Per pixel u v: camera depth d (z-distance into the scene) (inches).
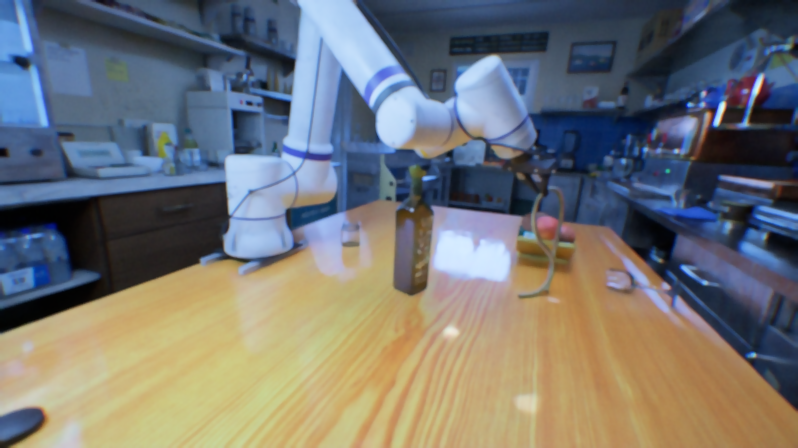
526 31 145.49
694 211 51.67
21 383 19.55
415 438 17.26
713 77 94.98
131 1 67.85
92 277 50.18
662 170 76.11
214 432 17.00
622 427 18.67
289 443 16.61
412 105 23.53
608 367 23.76
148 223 54.71
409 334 26.45
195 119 76.21
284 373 21.42
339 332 26.22
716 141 62.35
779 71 69.13
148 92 73.05
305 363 22.46
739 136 61.03
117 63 67.01
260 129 81.94
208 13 80.79
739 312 31.64
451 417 18.69
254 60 98.52
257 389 19.97
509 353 24.73
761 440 18.36
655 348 26.40
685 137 67.60
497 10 131.83
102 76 65.07
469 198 148.36
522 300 33.35
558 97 146.36
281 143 113.97
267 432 17.15
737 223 42.34
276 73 101.56
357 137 161.85
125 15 58.97
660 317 31.44
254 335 25.25
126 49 68.16
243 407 18.62
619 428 18.59
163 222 56.98
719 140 62.17
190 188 60.70
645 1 117.59
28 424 16.36
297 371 21.66
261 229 38.24
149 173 56.88
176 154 73.98
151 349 23.07
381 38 169.39
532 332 27.70
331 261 41.01
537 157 28.38
